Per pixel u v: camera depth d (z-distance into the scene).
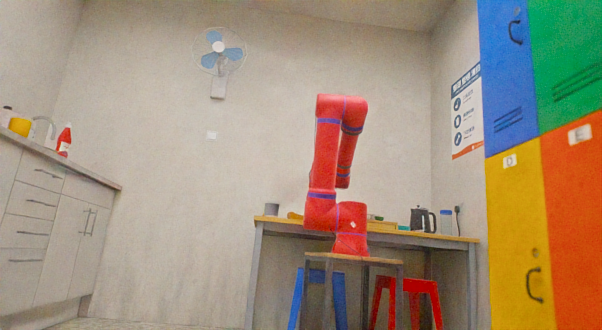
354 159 2.946
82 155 2.735
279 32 3.165
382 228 2.150
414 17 3.134
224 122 2.911
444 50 2.999
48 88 2.697
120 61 2.949
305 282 1.995
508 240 1.271
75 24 2.951
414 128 3.069
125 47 2.984
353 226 1.886
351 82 3.117
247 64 3.058
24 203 1.676
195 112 2.907
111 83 2.896
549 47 1.175
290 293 2.641
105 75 2.907
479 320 2.140
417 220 2.596
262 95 3.003
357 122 1.979
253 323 2.568
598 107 0.974
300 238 2.696
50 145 2.729
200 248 2.655
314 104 3.031
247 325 1.963
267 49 3.112
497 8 1.490
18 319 1.842
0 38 2.197
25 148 1.642
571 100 1.064
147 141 2.810
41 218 1.819
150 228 2.655
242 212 2.748
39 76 2.578
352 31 3.242
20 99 2.413
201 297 2.575
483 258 2.171
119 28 3.020
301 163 2.892
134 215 2.666
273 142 2.912
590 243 0.953
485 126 1.485
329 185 1.920
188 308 2.549
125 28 3.025
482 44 1.575
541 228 1.125
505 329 1.233
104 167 2.729
